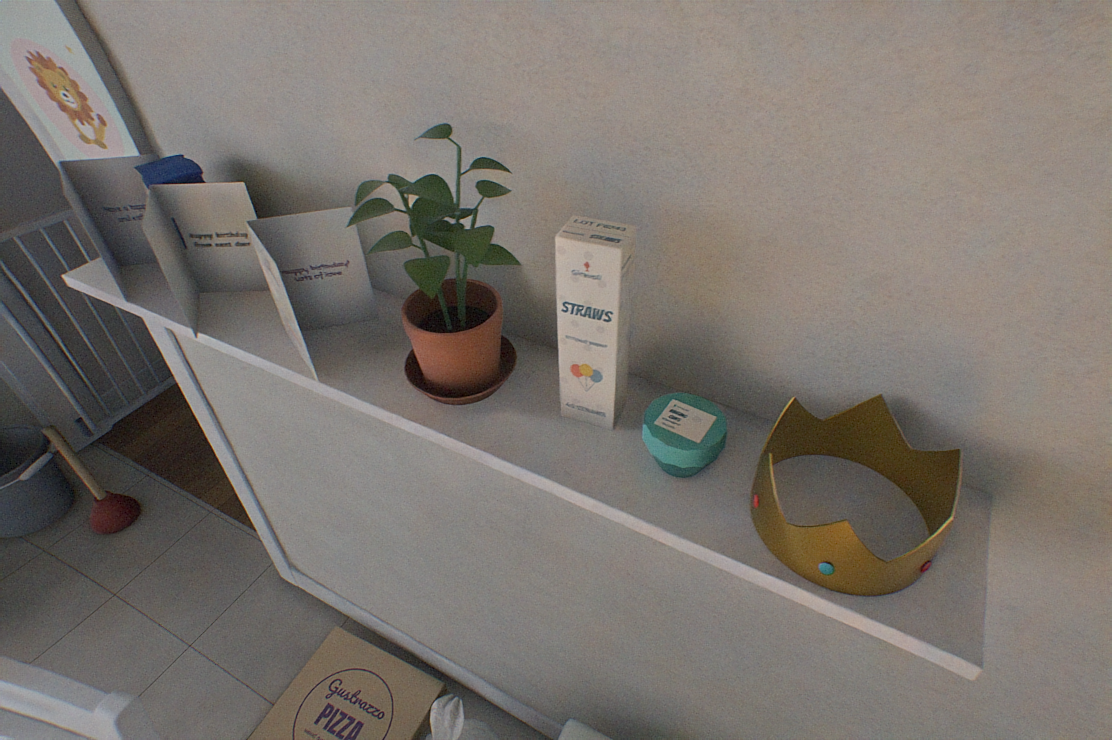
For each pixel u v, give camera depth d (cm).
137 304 84.2
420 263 57.1
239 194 77.0
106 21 81.0
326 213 70.5
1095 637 61.6
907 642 48.8
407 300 66.4
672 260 60.1
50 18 82.3
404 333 77.9
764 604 83.2
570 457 62.3
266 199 86.0
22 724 85.6
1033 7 38.7
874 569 48.5
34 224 189.0
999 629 66.4
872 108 45.0
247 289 85.5
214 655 167.9
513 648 133.0
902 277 50.7
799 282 55.2
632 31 50.0
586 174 59.4
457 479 104.4
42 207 200.1
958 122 43.1
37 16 83.3
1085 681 65.2
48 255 204.9
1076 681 65.7
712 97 49.9
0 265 187.1
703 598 89.2
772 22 45.0
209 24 72.4
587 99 55.1
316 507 142.3
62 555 192.6
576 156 58.8
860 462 60.6
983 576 51.9
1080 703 67.1
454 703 119.1
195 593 181.3
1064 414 50.8
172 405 239.1
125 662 167.9
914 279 50.3
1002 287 47.6
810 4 43.3
